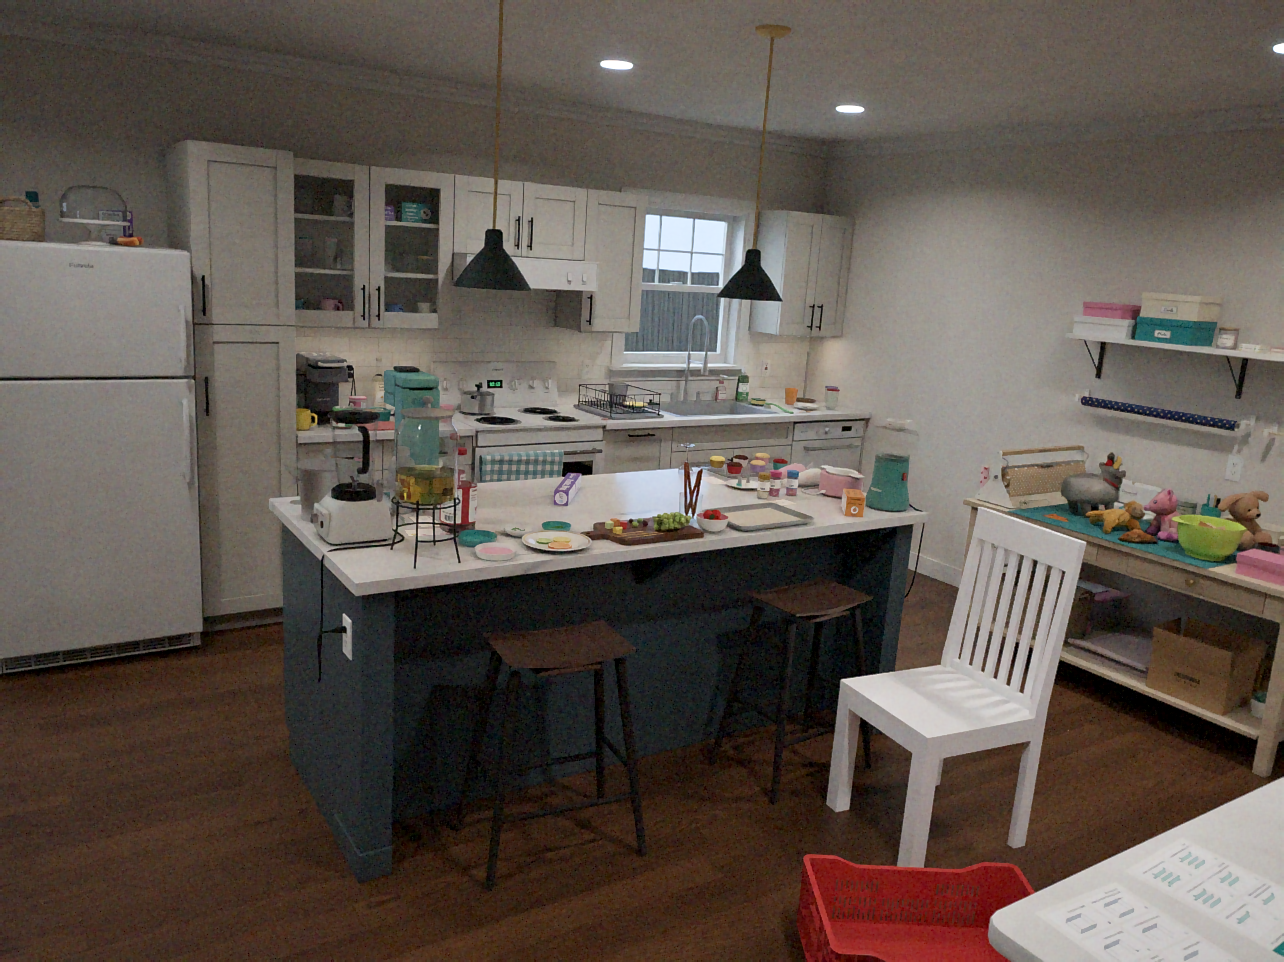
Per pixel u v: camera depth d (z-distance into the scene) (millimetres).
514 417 5298
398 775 3106
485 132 5276
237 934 2585
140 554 4040
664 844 3108
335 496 2907
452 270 5034
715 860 3042
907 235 6063
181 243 4253
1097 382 5084
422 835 3072
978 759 3795
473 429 4912
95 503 3909
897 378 6204
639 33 3685
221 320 4189
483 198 5038
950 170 5764
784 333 6304
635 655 3519
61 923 2583
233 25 4020
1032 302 5370
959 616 3435
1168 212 4725
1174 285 4723
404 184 4803
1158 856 1886
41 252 3631
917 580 5985
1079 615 4653
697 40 3738
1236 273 4486
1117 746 3980
